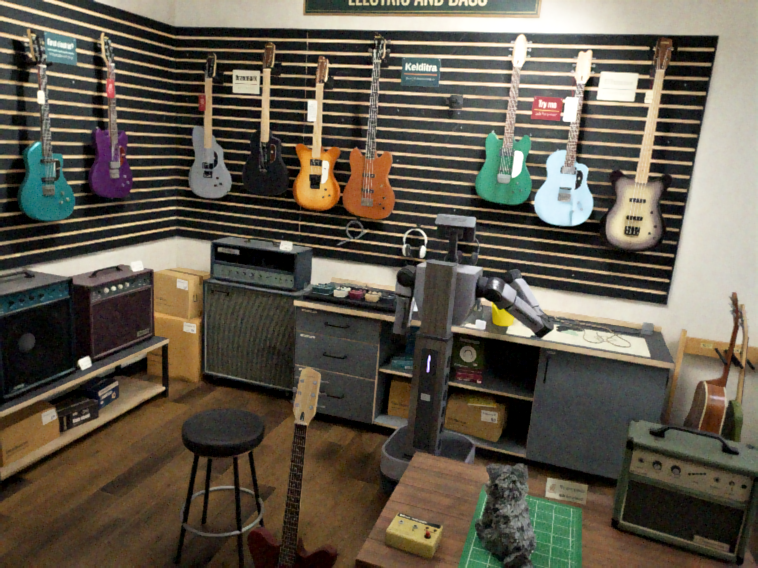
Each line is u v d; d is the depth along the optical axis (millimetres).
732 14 3202
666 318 3614
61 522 2727
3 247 3216
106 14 3653
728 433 3357
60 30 3359
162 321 4282
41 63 3133
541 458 3420
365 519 2913
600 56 3428
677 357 3586
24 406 2954
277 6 4005
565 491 1848
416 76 3780
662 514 1646
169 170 4422
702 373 3611
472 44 3651
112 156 3701
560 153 3487
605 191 3564
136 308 3758
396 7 3743
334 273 4266
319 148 3952
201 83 4119
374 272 4166
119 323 3632
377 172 3867
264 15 4047
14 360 2931
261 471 3258
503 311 3449
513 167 3585
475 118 3720
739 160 3327
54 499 2887
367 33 3829
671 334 3623
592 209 3607
